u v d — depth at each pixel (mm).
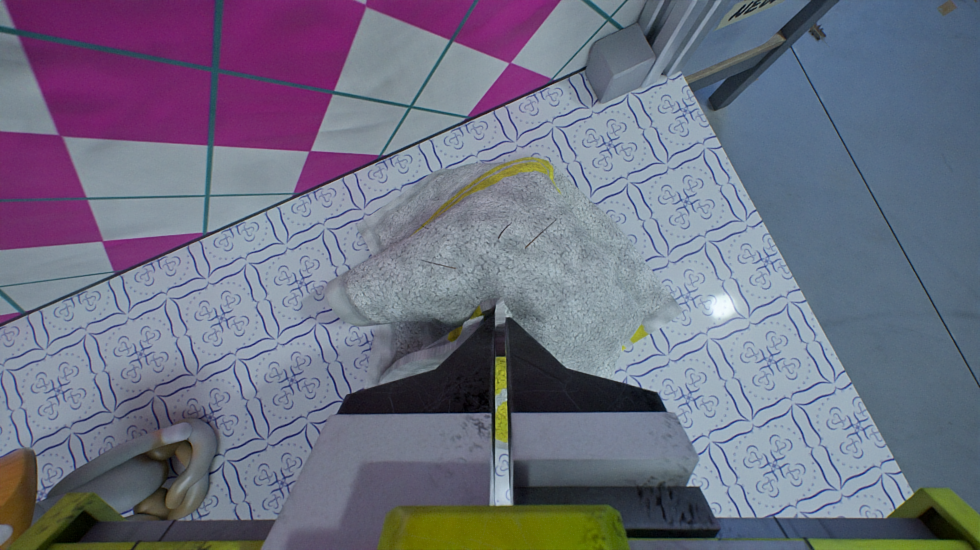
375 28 141
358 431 74
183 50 119
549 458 68
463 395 85
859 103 953
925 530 70
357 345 219
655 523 66
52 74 110
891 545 64
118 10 102
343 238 225
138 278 226
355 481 64
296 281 224
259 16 119
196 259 226
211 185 185
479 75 193
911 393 879
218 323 222
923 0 976
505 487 209
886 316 898
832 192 932
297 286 223
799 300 215
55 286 210
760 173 941
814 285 910
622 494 71
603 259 152
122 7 102
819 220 925
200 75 129
